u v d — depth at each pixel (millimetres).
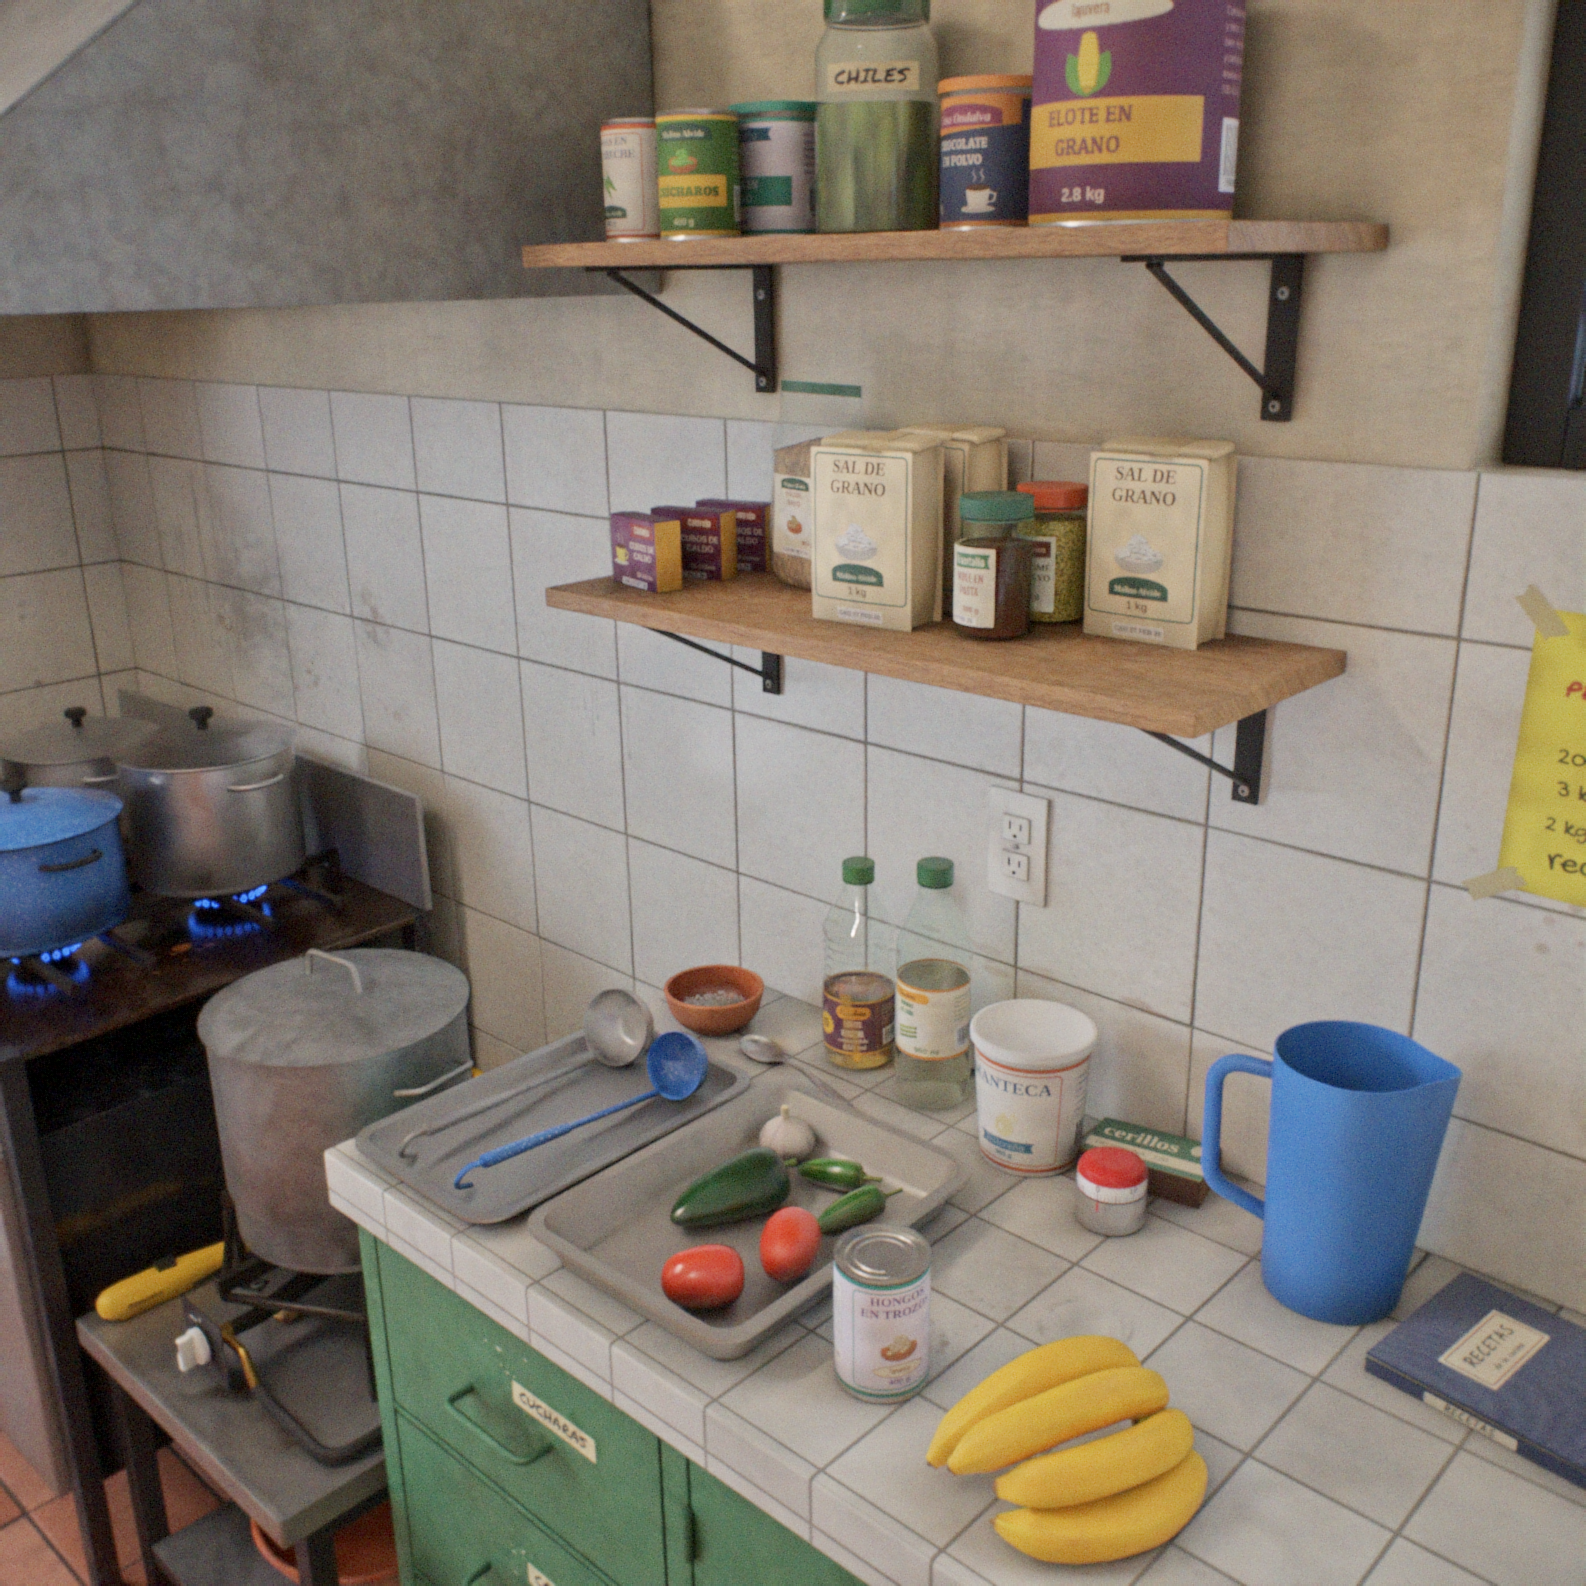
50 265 1256
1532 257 1167
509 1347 1431
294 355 2280
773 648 1381
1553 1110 1254
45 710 2806
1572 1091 1239
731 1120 1520
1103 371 1375
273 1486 1687
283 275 1402
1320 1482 1105
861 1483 1111
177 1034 2201
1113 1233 1384
